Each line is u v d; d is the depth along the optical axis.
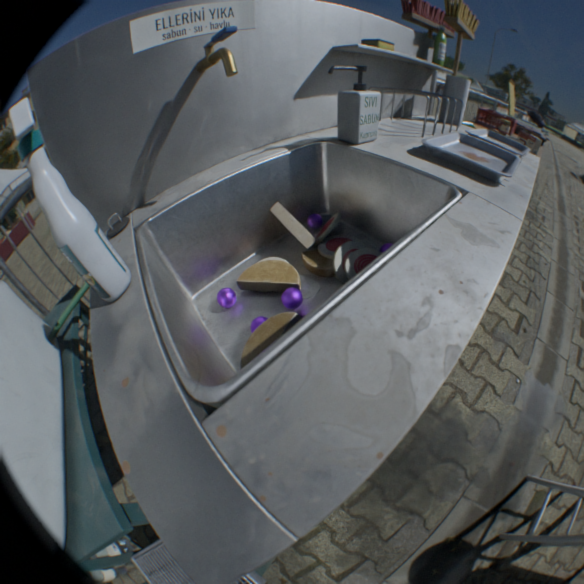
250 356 0.324
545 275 1.446
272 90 0.396
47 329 0.204
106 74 0.112
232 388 0.147
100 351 0.141
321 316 0.192
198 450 0.112
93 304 0.176
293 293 0.421
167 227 0.328
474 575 0.346
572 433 0.712
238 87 0.335
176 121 0.288
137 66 0.150
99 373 0.127
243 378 0.152
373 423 0.137
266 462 0.115
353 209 0.572
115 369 0.135
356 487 0.109
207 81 0.278
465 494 0.632
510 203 0.343
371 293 0.205
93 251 0.137
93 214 0.241
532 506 0.523
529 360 1.022
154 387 0.134
